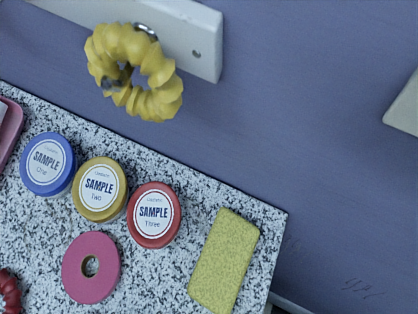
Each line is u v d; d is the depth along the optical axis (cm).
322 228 58.5
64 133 62.1
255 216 58.0
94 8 33.3
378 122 32.3
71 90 56.5
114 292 55.2
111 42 30.0
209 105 42.3
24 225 58.0
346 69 28.9
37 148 57.4
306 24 27.0
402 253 53.1
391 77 27.6
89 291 53.5
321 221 56.3
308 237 64.9
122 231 57.6
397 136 32.8
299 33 27.9
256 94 36.6
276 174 49.6
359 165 39.2
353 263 65.8
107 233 57.5
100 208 54.8
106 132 62.1
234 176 56.6
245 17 28.9
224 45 32.6
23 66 56.9
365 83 29.2
